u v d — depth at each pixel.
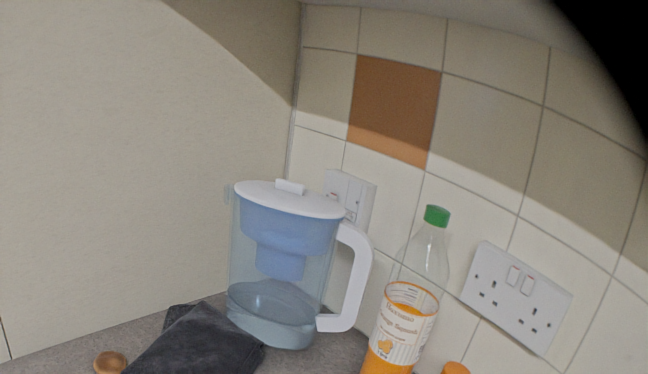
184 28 0.490
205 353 0.626
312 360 0.648
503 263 0.430
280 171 0.743
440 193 0.504
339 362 0.647
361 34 0.496
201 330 0.653
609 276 0.319
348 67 0.545
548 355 0.422
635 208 0.262
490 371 0.511
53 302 0.626
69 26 0.407
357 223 0.618
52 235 0.567
